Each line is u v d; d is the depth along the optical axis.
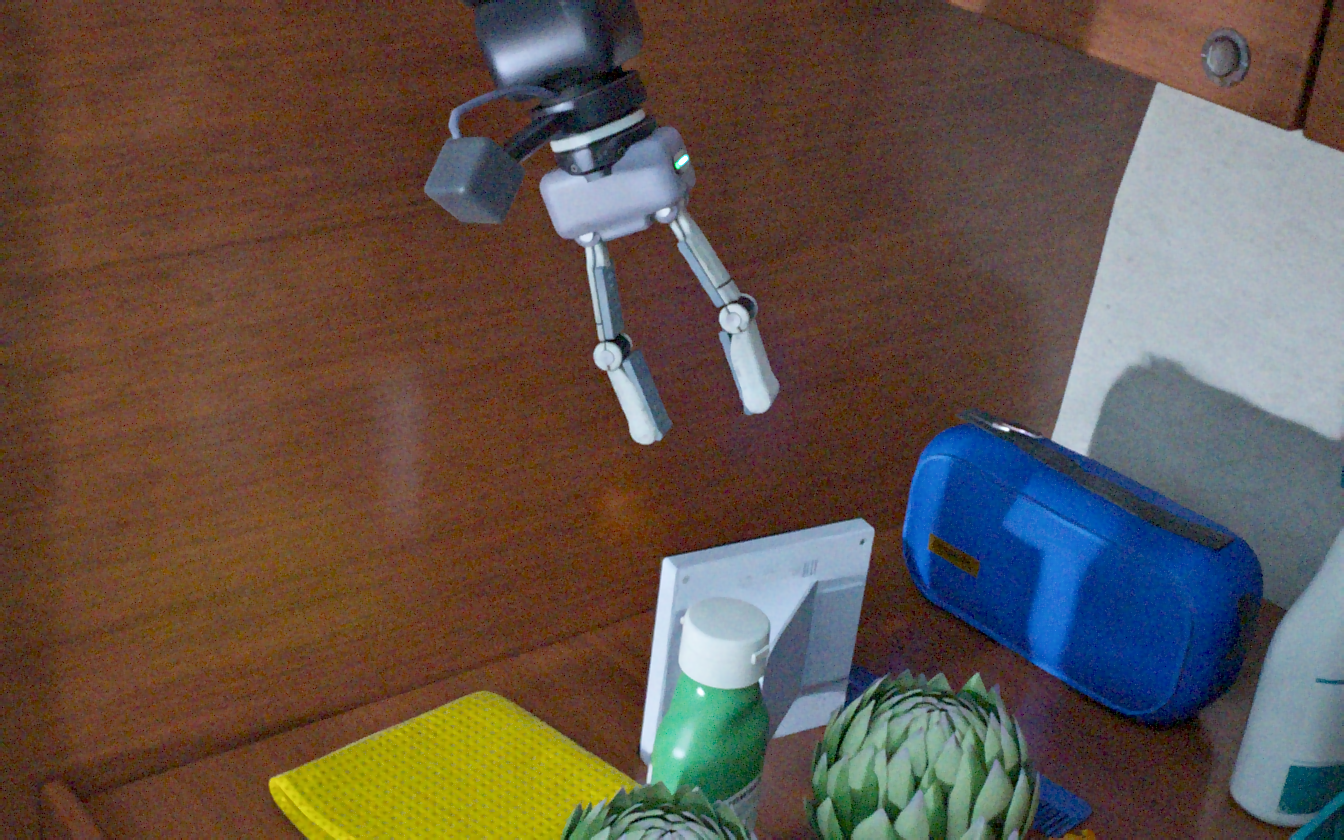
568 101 0.753
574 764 1.030
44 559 0.911
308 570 1.016
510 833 0.976
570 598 1.152
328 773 0.996
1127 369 1.358
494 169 0.704
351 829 0.964
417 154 0.952
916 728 0.895
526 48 0.747
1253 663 1.219
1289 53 0.824
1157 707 1.115
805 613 1.050
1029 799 0.897
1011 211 1.268
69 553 0.918
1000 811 0.884
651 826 0.808
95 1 0.815
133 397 0.906
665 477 1.161
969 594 1.187
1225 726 1.153
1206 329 1.314
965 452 1.181
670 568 1.003
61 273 0.857
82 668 0.950
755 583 1.032
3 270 0.838
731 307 0.780
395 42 0.918
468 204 0.703
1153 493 1.153
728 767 0.887
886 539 1.311
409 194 0.959
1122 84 1.288
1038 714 1.143
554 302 1.049
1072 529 1.130
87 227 0.856
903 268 1.222
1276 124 0.836
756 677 0.877
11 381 0.863
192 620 0.981
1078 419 1.390
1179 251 1.314
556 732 1.057
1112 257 1.347
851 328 1.214
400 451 1.023
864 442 1.269
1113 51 0.895
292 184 0.914
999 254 1.278
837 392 1.231
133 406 0.908
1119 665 1.116
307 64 0.893
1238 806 1.082
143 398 0.910
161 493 0.938
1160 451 1.354
